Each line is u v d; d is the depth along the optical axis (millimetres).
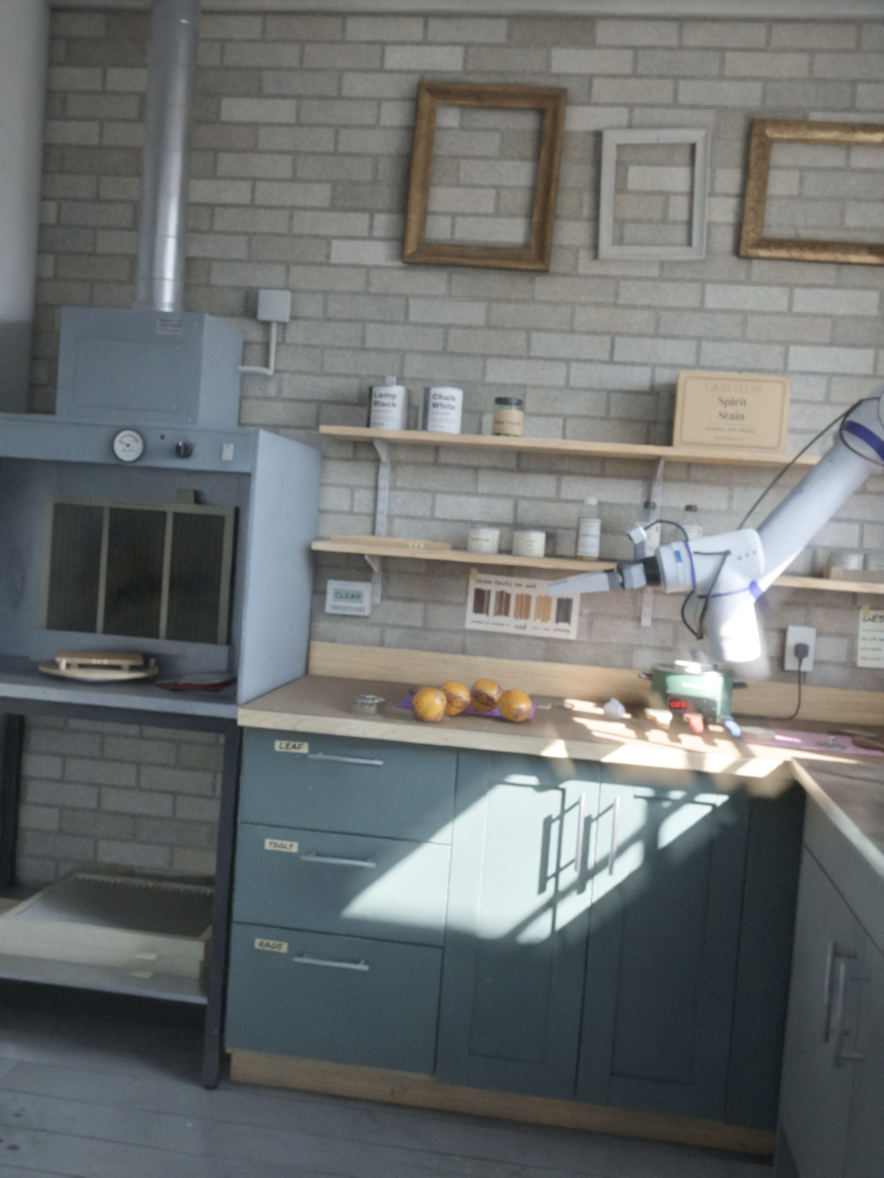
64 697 2589
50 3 3158
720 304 2972
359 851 2531
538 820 2483
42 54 3154
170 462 2558
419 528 3097
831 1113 1943
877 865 1632
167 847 3223
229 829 2579
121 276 3184
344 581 3099
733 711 2981
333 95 3088
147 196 2929
